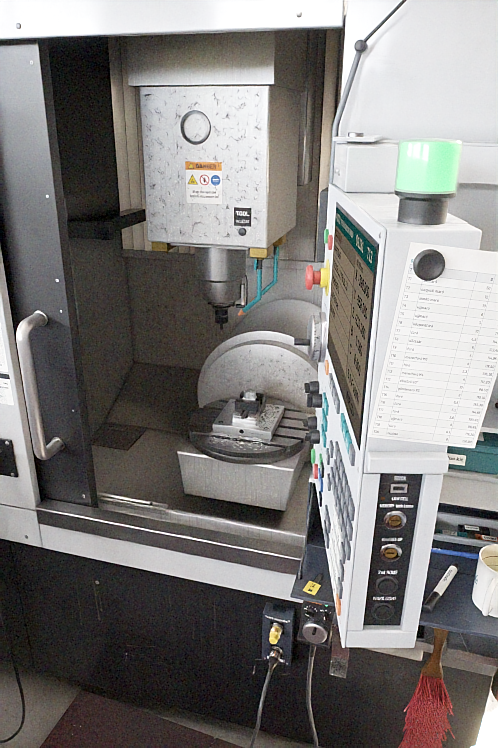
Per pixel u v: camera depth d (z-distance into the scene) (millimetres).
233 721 1824
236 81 1464
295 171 1877
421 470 637
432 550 1168
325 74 2093
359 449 654
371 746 1701
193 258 2487
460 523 1247
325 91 2115
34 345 1522
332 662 1266
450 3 966
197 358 2716
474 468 1140
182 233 1681
